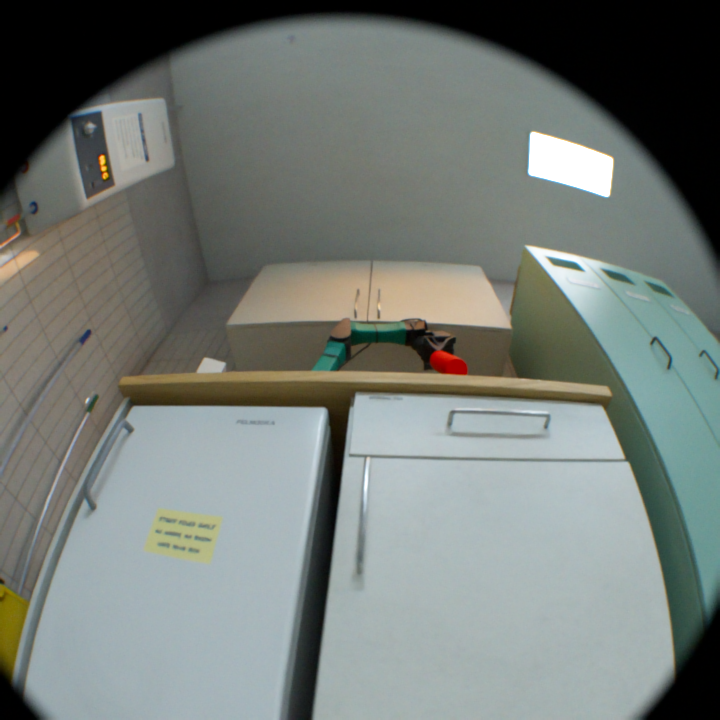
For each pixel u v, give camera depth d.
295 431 0.697
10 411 0.920
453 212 1.975
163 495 0.613
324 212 2.079
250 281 2.402
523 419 0.679
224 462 0.657
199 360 1.800
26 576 0.844
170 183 1.729
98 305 1.376
